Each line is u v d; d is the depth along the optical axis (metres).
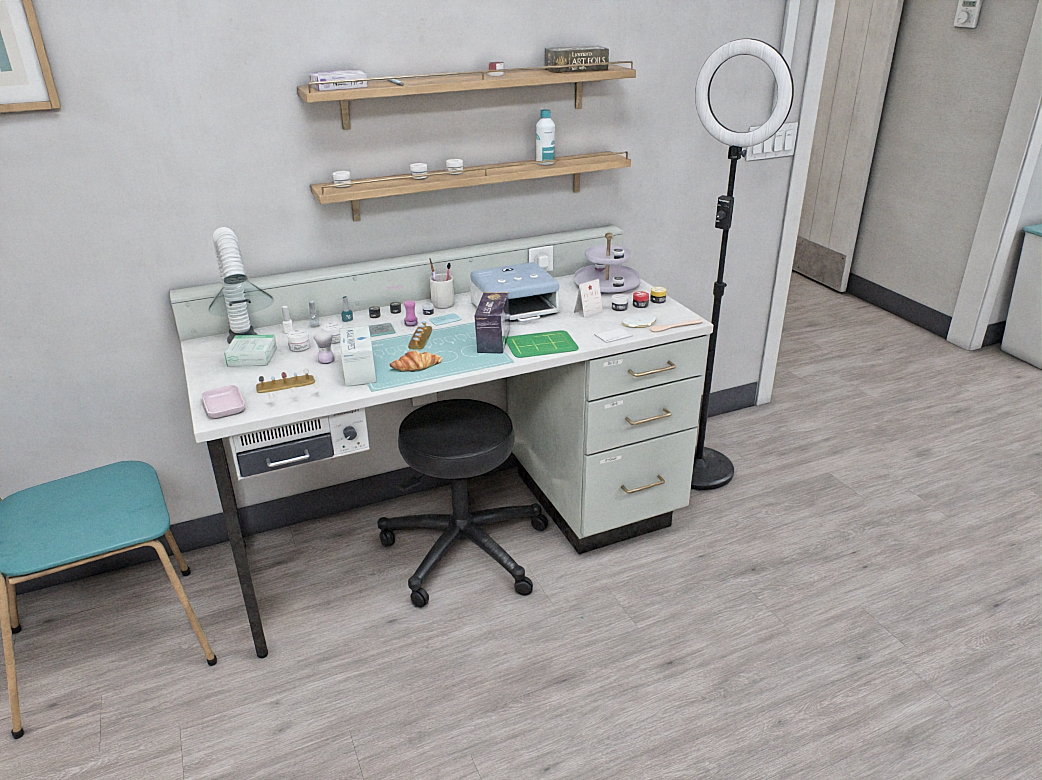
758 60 2.649
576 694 2.080
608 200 2.653
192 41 1.974
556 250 2.564
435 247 2.477
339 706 2.054
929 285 3.958
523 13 2.270
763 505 2.775
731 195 2.463
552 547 2.591
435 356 2.061
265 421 1.846
